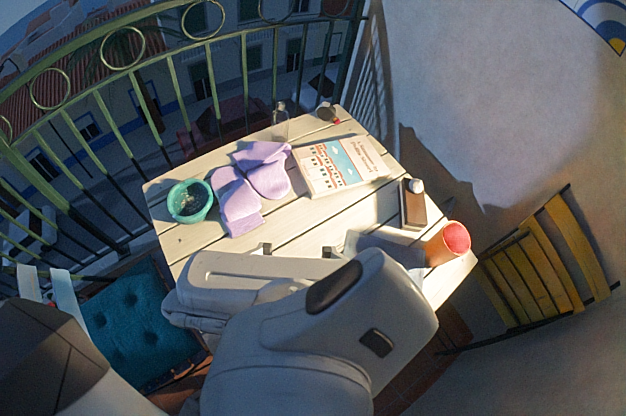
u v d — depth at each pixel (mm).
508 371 556
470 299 953
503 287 671
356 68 960
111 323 521
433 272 493
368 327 100
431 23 572
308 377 82
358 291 98
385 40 757
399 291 102
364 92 1000
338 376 87
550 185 479
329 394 78
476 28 463
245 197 499
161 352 514
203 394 84
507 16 364
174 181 538
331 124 678
